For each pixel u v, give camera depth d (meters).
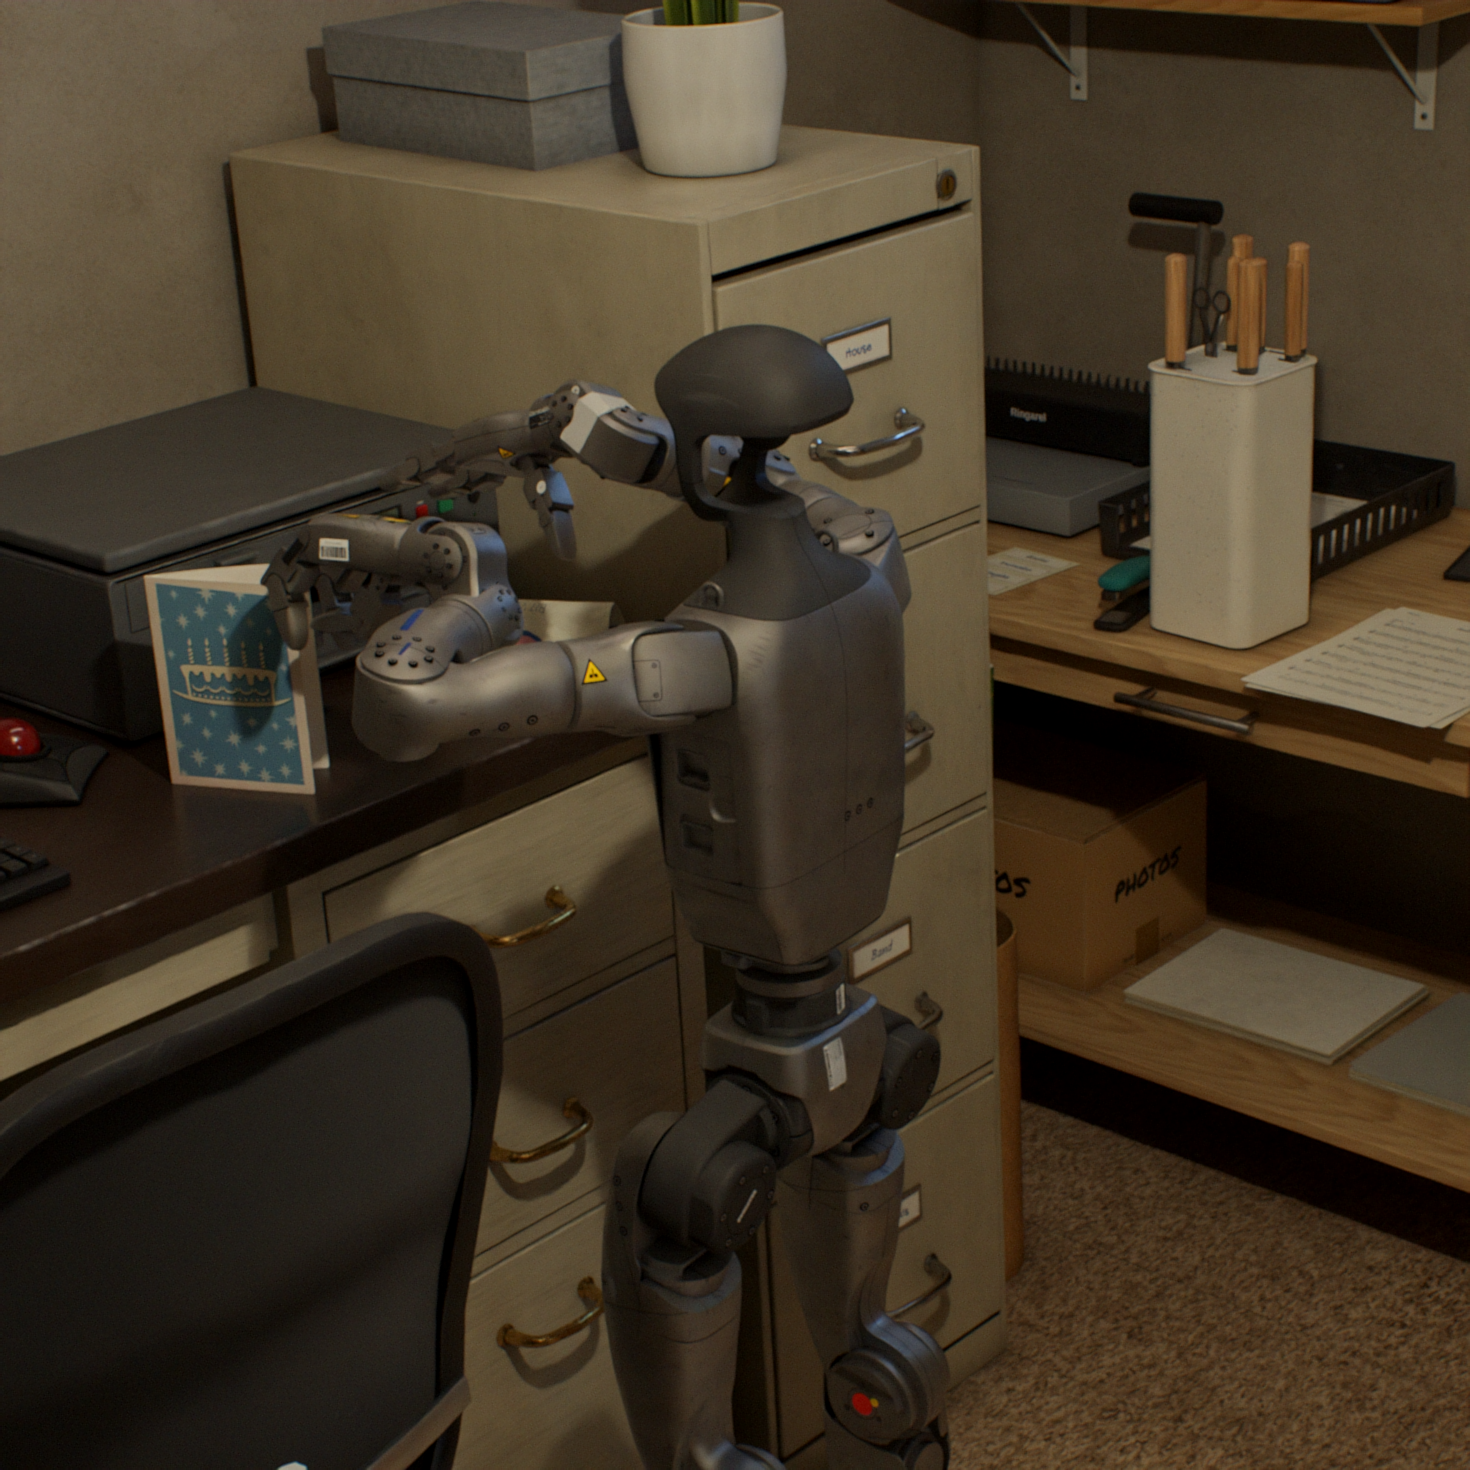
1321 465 3.628
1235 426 3.058
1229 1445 3.148
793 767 2.242
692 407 2.202
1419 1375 3.249
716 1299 2.410
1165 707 3.165
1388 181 3.509
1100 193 3.789
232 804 2.424
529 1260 2.716
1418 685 3.027
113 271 2.964
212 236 3.041
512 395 2.815
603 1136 2.753
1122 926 3.692
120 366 2.994
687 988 2.794
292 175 2.933
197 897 2.300
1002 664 3.359
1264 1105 3.392
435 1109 1.925
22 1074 2.804
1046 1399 3.238
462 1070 1.938
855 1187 2.558
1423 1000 3.611
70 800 2.436
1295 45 3.538
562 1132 2.710
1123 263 3.798
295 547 2.288
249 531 2.608
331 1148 1.844
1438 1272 3.434
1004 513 3.573
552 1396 2.781
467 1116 1.966
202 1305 1.814
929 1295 3.108
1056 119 3.800
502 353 2.806
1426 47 3.420
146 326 3.006
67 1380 1.765
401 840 2.488
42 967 2.209
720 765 2.247
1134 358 3.832
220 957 2.370
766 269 2.669
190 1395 1.870
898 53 3.740
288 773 2.434
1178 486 3.134
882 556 2.355
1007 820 3.664
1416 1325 3.337
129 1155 1.713
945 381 2.868
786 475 2.520
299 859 2.367
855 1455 2.673
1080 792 3.718
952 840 3.040
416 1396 2.089
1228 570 3.119
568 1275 2.760
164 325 3.022
